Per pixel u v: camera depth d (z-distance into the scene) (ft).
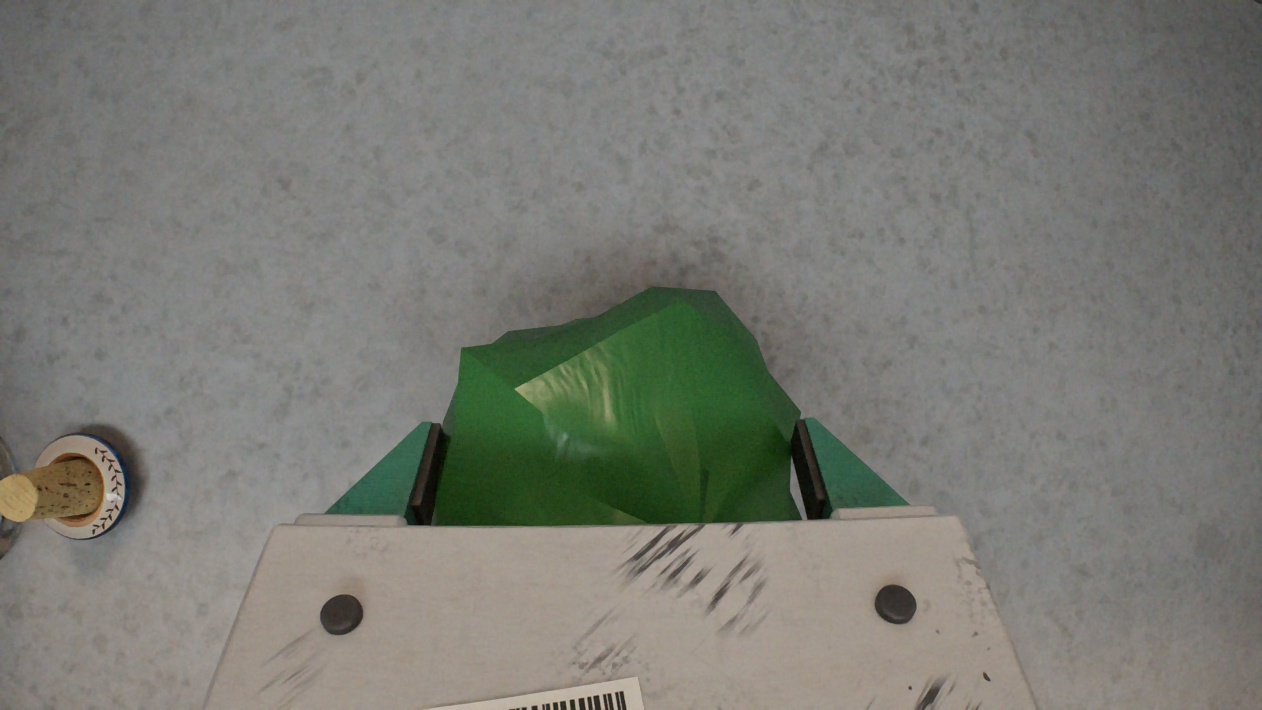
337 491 0.933
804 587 0.336
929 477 1.057
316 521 0.437
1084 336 1.117
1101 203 1.142
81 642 0.864
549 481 0.485
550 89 1.016
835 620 0.322
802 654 0.309
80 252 0.902
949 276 1.086
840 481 0.483
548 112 1.013
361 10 0.984
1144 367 1.132
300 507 0.924
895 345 1.064
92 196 0.910
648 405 0.501
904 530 0.363
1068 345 1.111
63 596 0.865
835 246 1.062
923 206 1.089
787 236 1.051
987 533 1.065
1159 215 1.160
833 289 1.056
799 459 0.526
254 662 0.297
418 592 0.330
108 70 0.924
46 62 0.910
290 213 0.950
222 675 0.291
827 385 1.044
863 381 1.052
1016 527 1.074
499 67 1.007
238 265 0.935
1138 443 1.120
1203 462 1.139
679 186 1.033
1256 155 1.212
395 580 0.334
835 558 0.349
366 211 0.966
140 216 0.919
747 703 0.291
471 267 0.981
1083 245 1.129
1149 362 1.134
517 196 0.998
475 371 0.496
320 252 0.953
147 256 0.917
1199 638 1.116
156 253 0.919
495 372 0.488
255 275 0.937
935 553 0.351
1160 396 1.133
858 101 1.086
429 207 0.979
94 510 0.846
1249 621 1.137
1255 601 1.141
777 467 0.537
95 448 0.842
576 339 0.526
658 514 0.479
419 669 0.299
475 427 0.499
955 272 1.088
